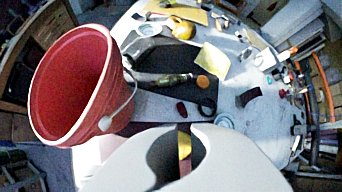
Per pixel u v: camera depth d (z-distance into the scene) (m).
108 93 0.090
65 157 0.646
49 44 0.370
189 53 0.352
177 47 0.346
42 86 0.063
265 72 0.456
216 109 0.309
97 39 0.108
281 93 0.473
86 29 0.088
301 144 0.558
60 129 0.084
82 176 0.101
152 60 0.311
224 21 0.504
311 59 1.092
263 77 0.462
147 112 0.275
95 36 0.102
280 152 0.395
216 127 0.071
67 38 0.078
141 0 0.387
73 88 0.152
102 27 0.086
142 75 0.291
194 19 0.401
